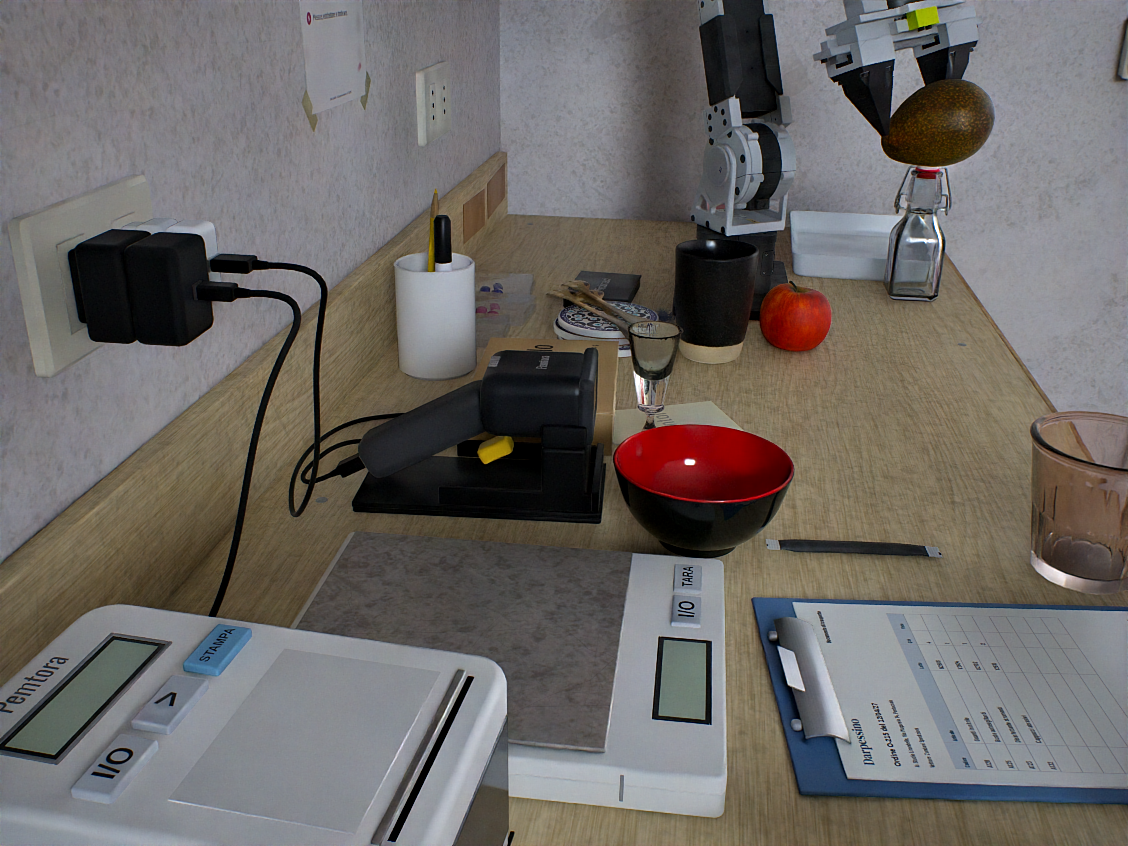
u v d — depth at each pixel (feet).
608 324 3.431
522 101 5.156
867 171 5.043
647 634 1.884
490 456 2.466
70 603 1.770
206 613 2.068
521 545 2.135
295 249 2.771
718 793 1.567
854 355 3.441
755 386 3.185
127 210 1.915
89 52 1.817
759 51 3.754
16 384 1.686
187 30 2.141
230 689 1.229
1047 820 1.597
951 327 3.712
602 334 3.370
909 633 2.009
